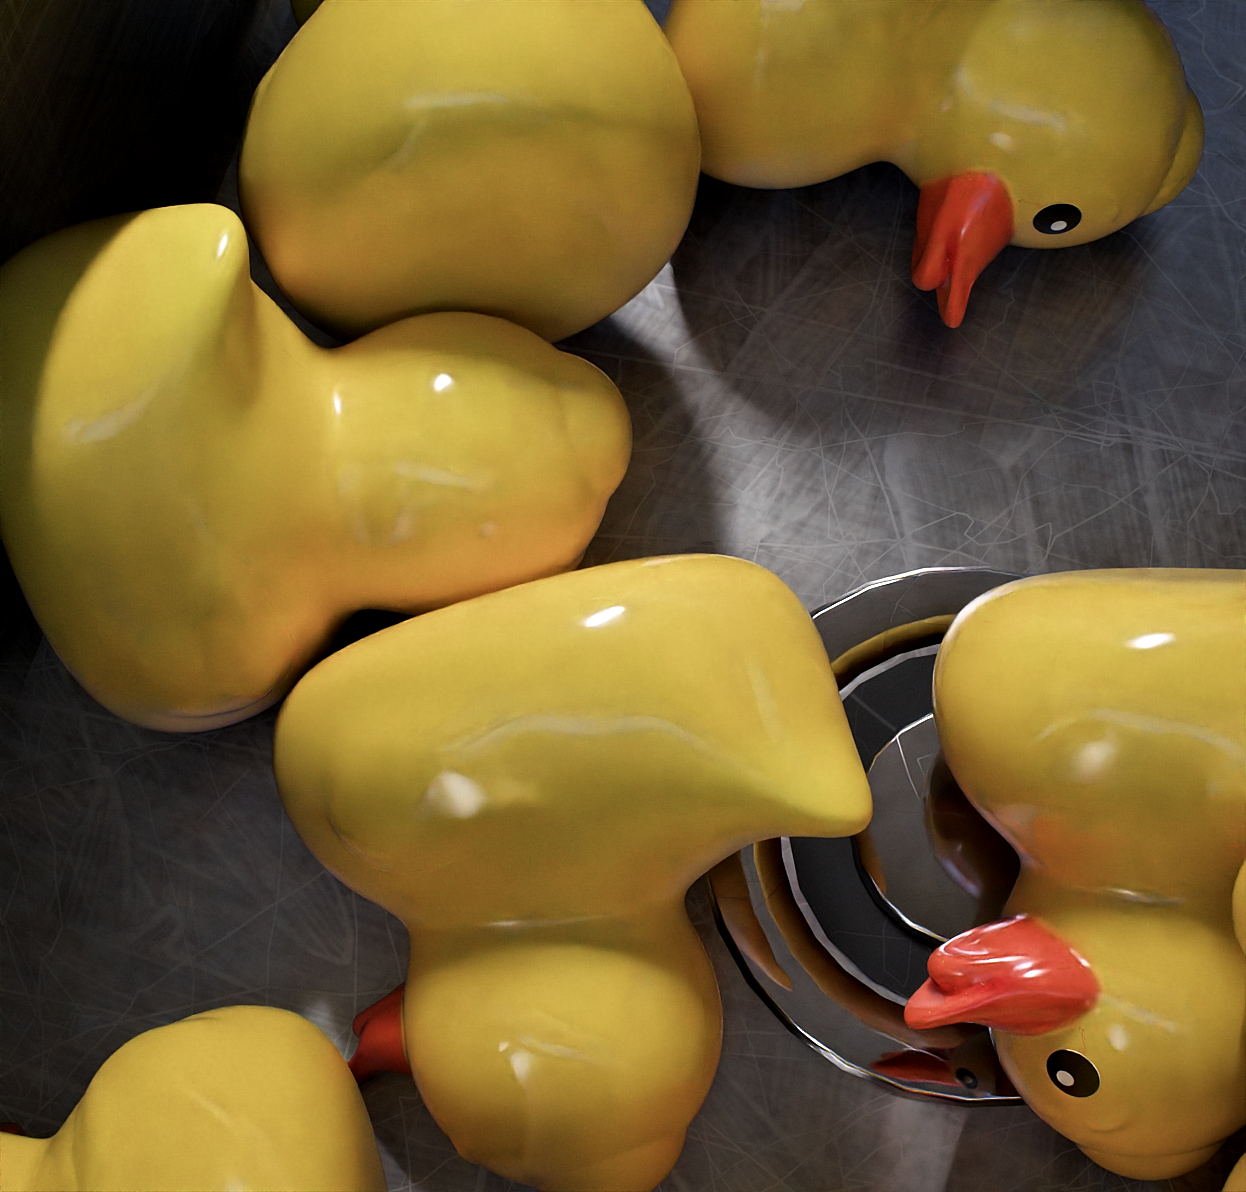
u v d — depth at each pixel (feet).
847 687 1.451
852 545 1.476
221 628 1.259
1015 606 1.260
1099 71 1.394
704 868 1.275
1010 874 1.406
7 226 1.327
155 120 1.480
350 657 1.261
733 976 1.402
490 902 1.251
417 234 1.282
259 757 1.443
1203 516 1.479
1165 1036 1.240
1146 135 1.411
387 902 1.290
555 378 1.313
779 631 1.234
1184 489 1.484
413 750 1.212
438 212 1.266
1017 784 1.242
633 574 1.227
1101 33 1.400
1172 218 1.536
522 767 1.201
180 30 1.480
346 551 1.302
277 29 1.580
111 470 1.210
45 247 1.252
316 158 1.256
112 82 1.407
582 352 1.514
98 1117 1.173
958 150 1.417
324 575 1.302
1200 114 1.454
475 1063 1.249
